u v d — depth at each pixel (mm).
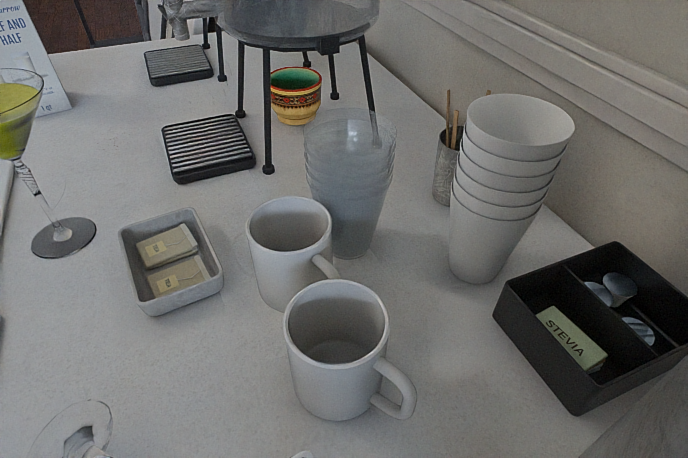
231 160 647
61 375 402
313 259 397
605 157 531
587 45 499
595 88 497
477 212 404
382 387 396
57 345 424
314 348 416
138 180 616
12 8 641
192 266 486
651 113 446
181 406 382
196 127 691
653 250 506
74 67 888
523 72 600
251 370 407
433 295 473
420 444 361
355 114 759
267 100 573
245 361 414
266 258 393
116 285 479
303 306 363
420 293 475
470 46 705
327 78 862
